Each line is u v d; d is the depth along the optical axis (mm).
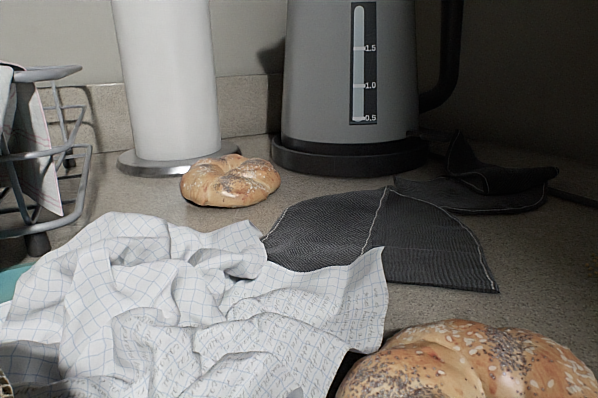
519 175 320
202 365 132
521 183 318
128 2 375
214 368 122
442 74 459
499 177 316
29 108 233
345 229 265
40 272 146
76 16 482
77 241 176
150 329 122
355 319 163
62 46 486
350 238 252
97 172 437
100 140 521
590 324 174
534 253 235
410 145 408
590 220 276
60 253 170
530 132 469
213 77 438
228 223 293
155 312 134
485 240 253
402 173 395
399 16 365
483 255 231
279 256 227
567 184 347
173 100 405
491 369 118
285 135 433
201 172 324
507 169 326
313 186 366
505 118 496
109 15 496
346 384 119
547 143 453
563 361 117
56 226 244
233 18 556
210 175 320
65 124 499
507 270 218
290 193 350
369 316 158
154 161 425
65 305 135
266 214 307
